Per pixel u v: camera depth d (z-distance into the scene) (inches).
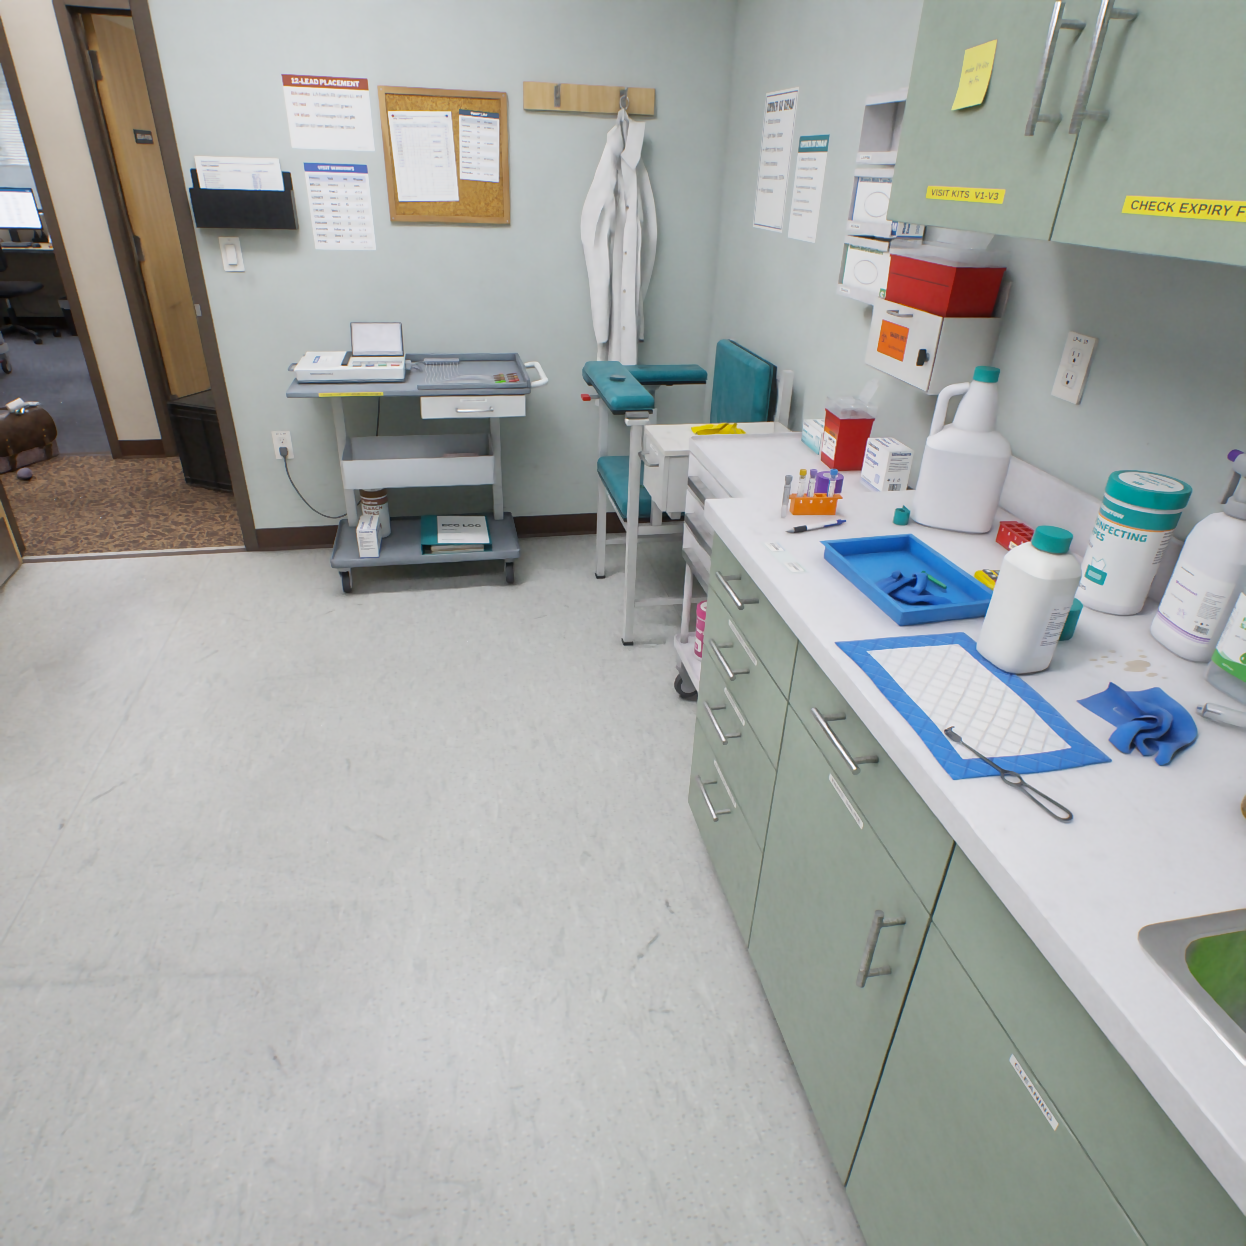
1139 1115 26.42
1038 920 29.09
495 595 125.39
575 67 112.80
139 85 164.31
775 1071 60.34
